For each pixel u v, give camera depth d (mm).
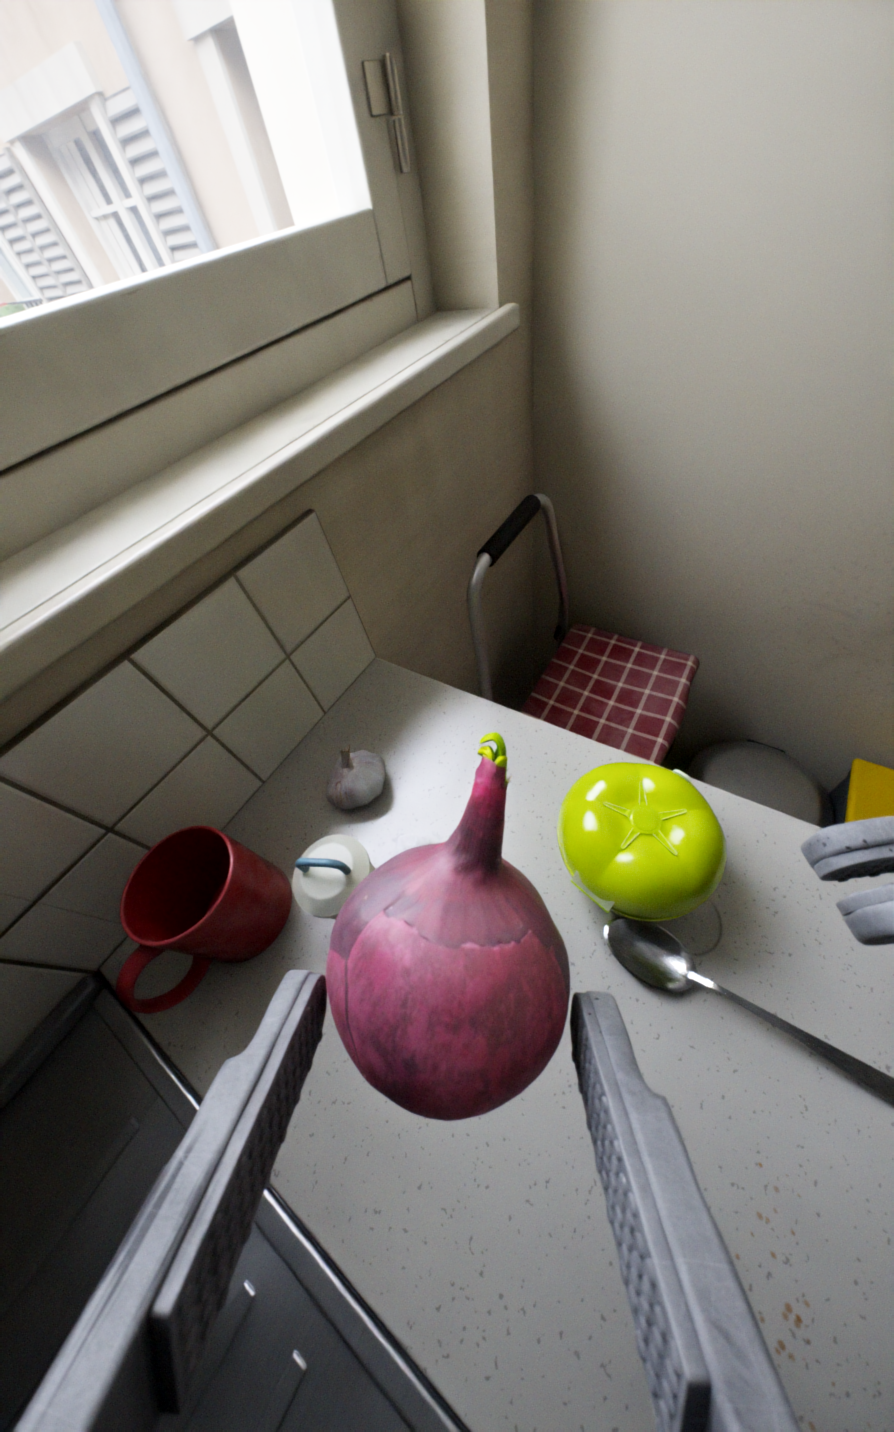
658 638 888
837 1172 239
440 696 492
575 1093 274
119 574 271
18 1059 325
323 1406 222
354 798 391
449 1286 236
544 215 519
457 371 475
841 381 491
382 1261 245
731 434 579
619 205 482
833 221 417
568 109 451
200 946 298
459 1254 242
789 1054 270
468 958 107
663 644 892
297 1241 254
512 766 423
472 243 495
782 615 719
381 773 407
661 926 322
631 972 300
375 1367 224
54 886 313
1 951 298
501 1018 103
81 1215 280
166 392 359
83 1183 288
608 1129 92
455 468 566
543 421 694
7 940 299
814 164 400
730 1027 282
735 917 318
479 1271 237
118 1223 275
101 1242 271
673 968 302
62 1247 273
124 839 346
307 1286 244
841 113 375
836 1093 257
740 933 312
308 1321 240
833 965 293
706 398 565
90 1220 278
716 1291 67
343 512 432
